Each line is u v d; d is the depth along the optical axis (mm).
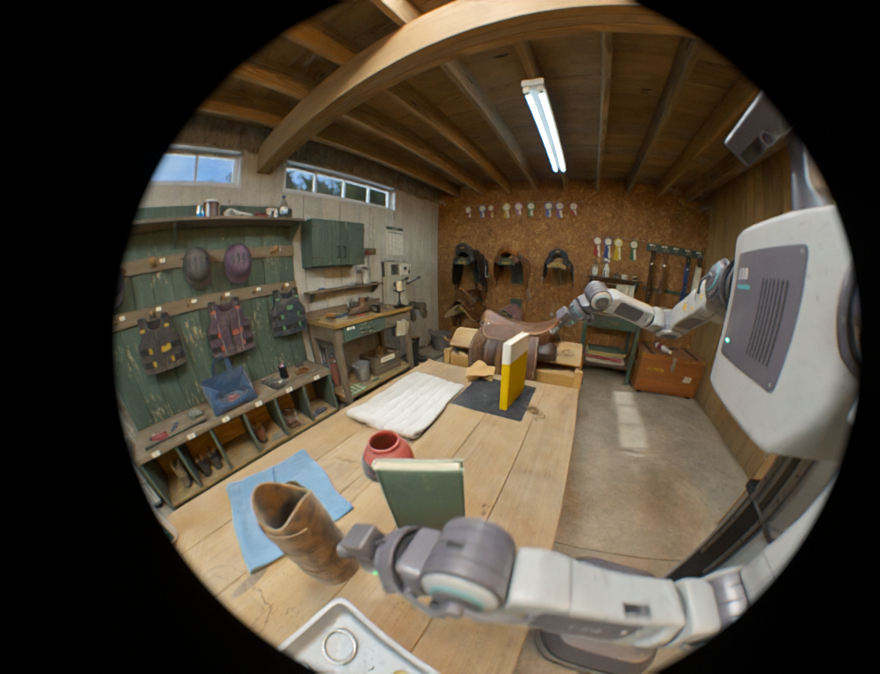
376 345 2736
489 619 96
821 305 91
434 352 3524
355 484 444
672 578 344
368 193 2218
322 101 665
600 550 846
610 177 2281
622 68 682
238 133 794
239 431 1249
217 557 171
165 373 727
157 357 636
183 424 741
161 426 643
